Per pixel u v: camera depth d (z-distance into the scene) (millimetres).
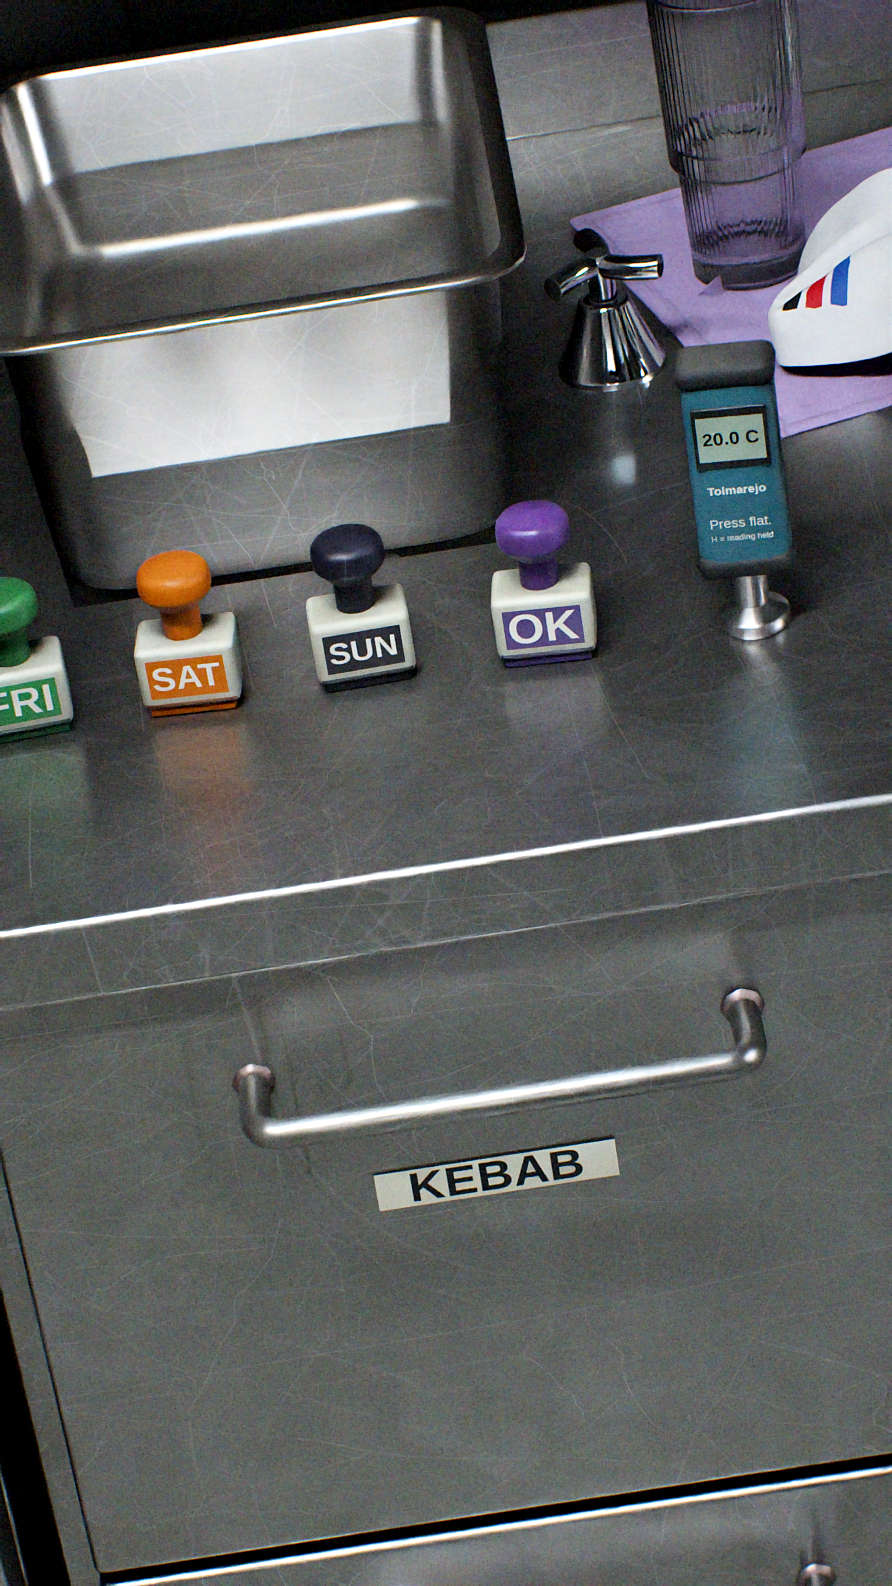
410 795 2053
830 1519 2221
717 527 2097
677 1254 2134
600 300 2345
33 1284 2118
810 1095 2092
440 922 2016
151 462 2193
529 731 2084
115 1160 2085
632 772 2043
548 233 2514
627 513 2240
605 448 2299
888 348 2296
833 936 2047
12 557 2289
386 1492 2195
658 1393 2175
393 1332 2146
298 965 2036
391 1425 2175
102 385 2166
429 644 2162
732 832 2002
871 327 2305
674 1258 2135
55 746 2131
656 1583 2235
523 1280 2135
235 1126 2079
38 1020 2042
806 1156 2110
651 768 2044
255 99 2413
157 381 2167
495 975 2046
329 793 2064
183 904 2005
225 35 2613
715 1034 2073
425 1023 2057
